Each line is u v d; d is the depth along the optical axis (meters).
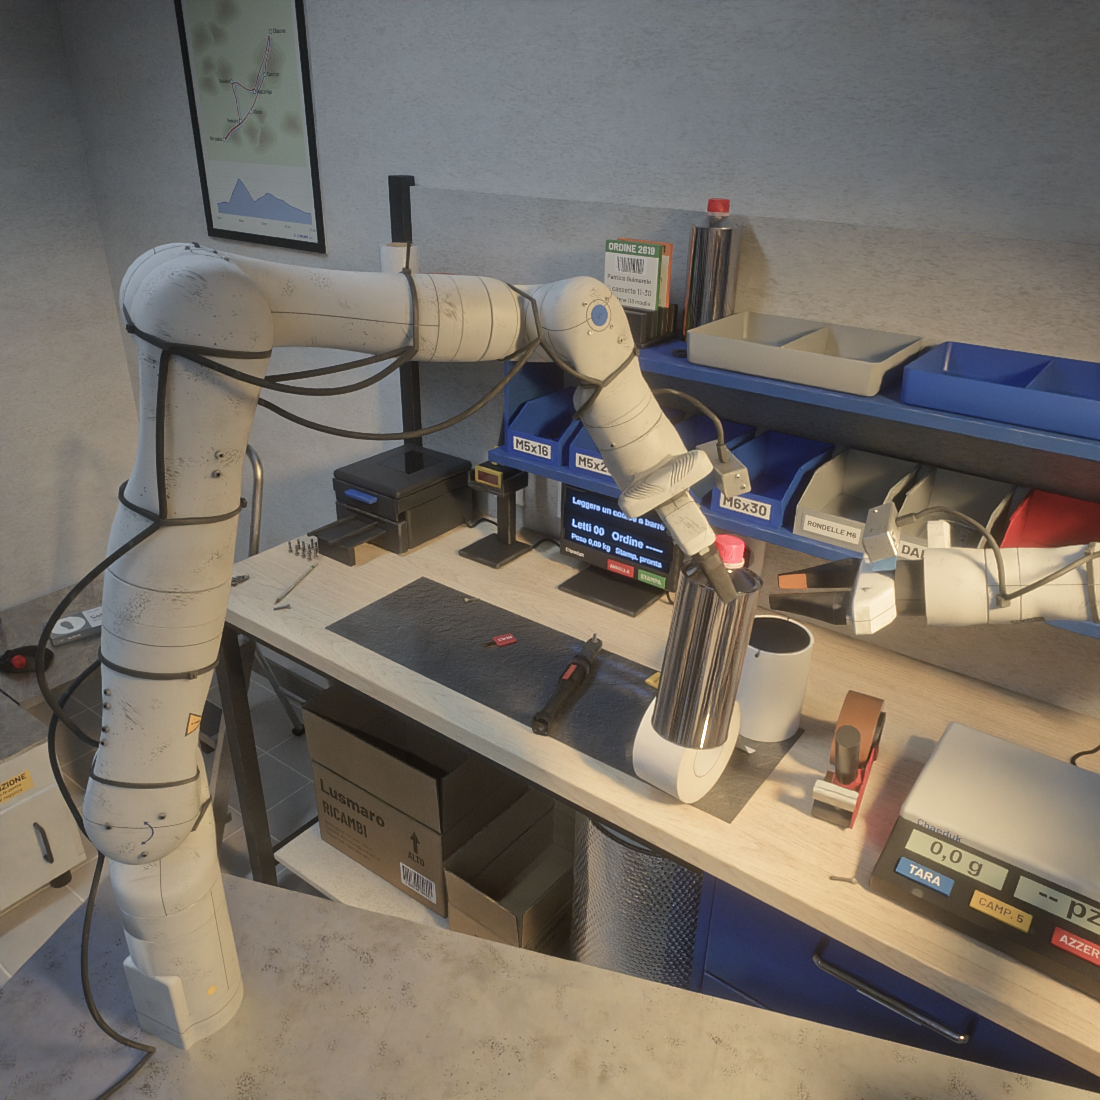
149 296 0.580
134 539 0.634
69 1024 0.896
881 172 1.357
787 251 1.448
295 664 2.912
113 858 0.753
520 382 1.696
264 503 2.690
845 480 1.509
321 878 2.042
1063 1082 1.005
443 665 1.518
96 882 0.771
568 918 1.873
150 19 2.234
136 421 2.965
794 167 1.431
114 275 2.746
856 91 1.339
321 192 2.079
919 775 1.188
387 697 1.465
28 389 2.663
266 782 2.574
